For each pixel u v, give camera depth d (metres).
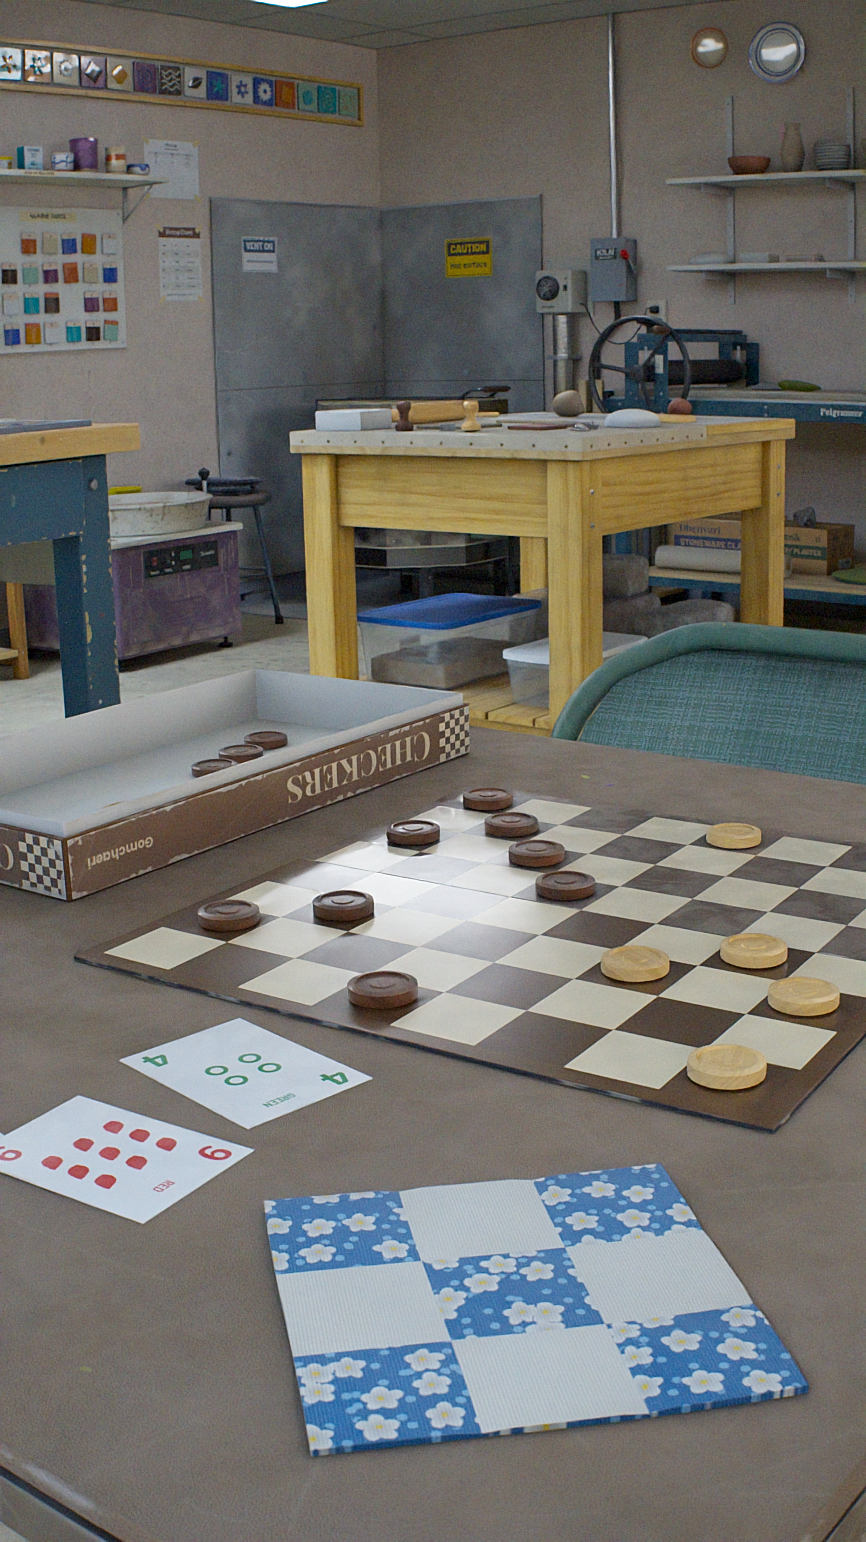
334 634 3.839
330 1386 0.451
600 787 1.073
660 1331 0.473
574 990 0.734
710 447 3.811
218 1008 0.728
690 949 0.780
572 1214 0.543
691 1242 0.523
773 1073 0.644
